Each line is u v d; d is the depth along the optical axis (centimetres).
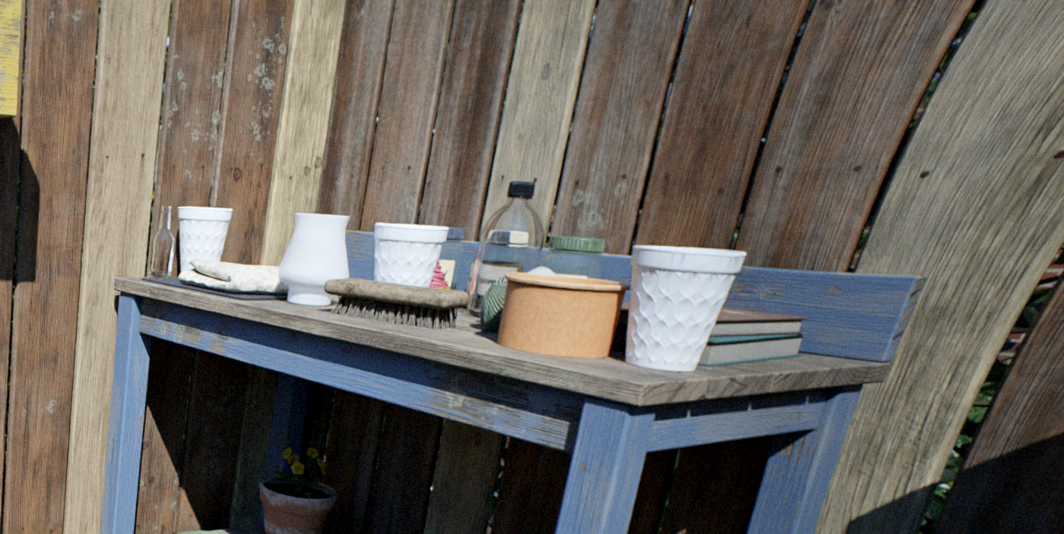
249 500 188.1
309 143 171.6
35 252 150.2
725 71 118.5
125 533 164.6
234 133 163.0
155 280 149.9
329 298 130.1
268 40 161.4
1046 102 100.1
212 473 181.4
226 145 162.8
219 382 176.2
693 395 88.9
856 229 109.3
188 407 175.3
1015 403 101.5
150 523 177.0
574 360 95.1
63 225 151.5
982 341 102.7
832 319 107.8
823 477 108.3
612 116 130.2
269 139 167.0
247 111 163.1
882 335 104.6
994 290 102.0
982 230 102.4
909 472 107.2
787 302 111.0
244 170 166.1
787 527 109.5
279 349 126.4
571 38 134.3
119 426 159.0
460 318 125.4
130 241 158.6
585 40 133.3
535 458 143.6
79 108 147.6
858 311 106.0
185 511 180.5
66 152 148.4
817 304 108.8
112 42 147.5
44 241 150.5
